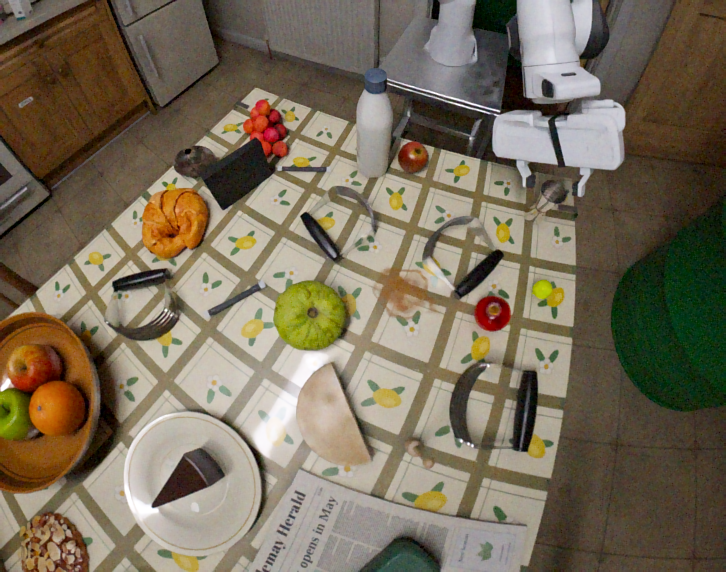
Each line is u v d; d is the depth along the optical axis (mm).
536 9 368
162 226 409
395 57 977
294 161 594
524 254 349
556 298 268
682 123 837
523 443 106
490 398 175
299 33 1875
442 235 416
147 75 1592
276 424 177
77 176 1231
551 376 173
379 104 469
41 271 738
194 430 155
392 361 248
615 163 251
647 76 887
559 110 1403
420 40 1051
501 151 403
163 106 1767
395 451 139
